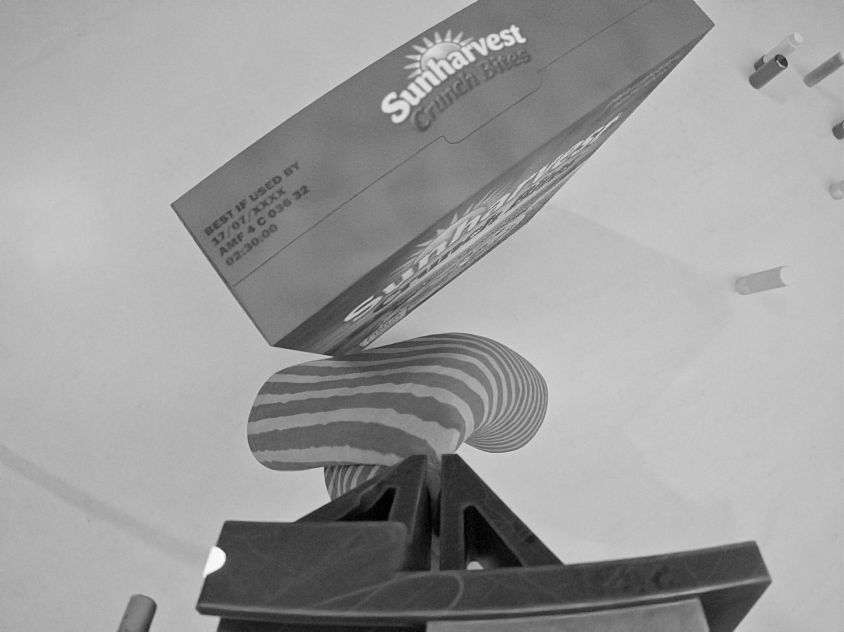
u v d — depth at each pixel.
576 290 0.467
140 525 0.415
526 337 0.459
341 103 0.157
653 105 0.494
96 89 0.450
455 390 0.166
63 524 0.408
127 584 0.408
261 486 0.428
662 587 0.066
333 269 0.152
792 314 0.485
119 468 0.419
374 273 0.161
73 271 0.432
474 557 0.125
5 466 0.408
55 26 0.453
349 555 0.076
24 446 0.412
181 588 0.412
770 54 0.482
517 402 0.236
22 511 0.405
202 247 0.150
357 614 0.068
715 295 0.479
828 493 0.470
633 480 0.454
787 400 0.475
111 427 0.422
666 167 0.488
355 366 0.266
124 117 0.450
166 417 0.427
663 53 0.169
